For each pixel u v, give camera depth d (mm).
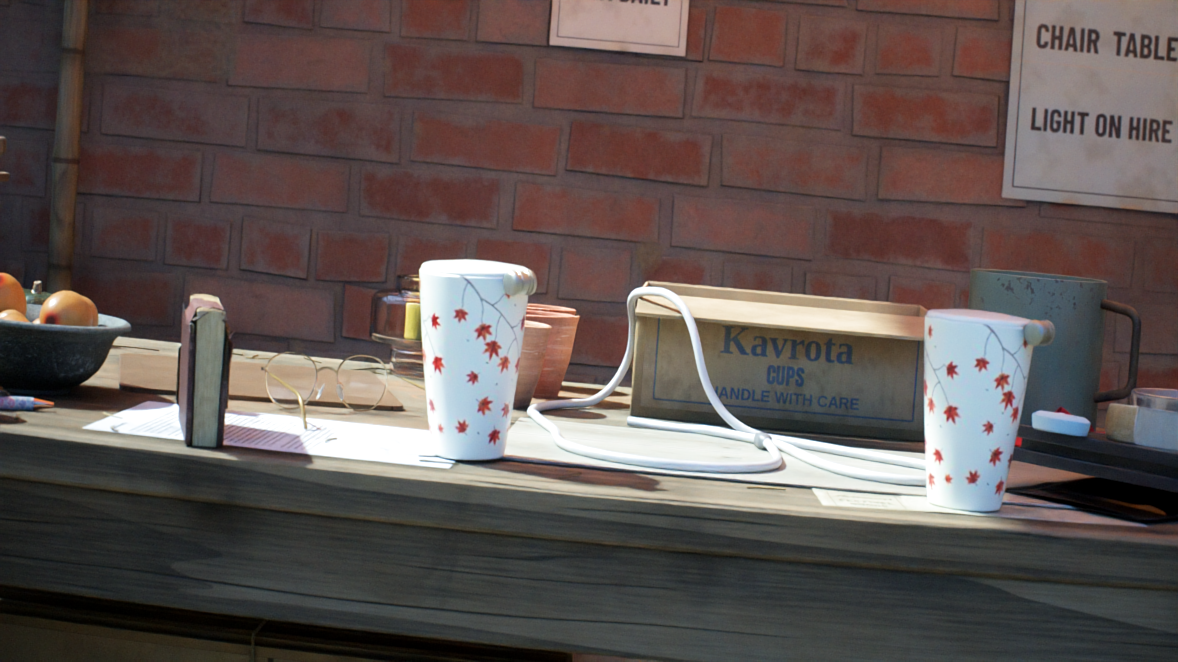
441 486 1663
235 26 3440
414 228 3438
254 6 3436
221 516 1679
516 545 1674
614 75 3424
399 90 3433
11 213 3452
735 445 1995
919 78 3416
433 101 3434
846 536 1657
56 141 3365
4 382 1874
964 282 3419
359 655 2279
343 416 1967
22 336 1843
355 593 1677
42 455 1670
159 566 1680
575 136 3426
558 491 1663
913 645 1668
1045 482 1878
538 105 3428
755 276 3425
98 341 1889
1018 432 1867
